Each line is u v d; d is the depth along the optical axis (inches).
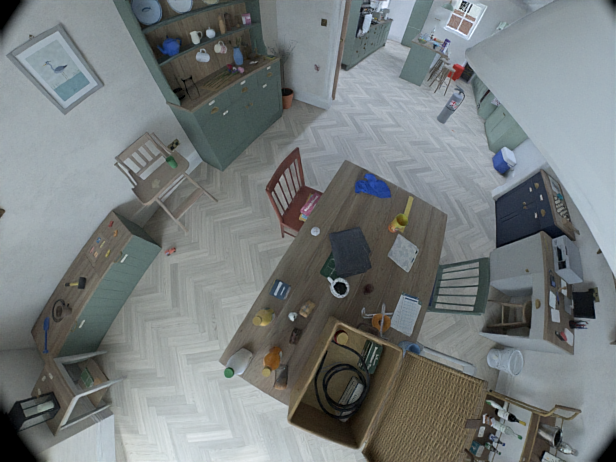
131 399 38.24
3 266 19.61
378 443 17.48
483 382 12.65
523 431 29.03
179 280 59.44
